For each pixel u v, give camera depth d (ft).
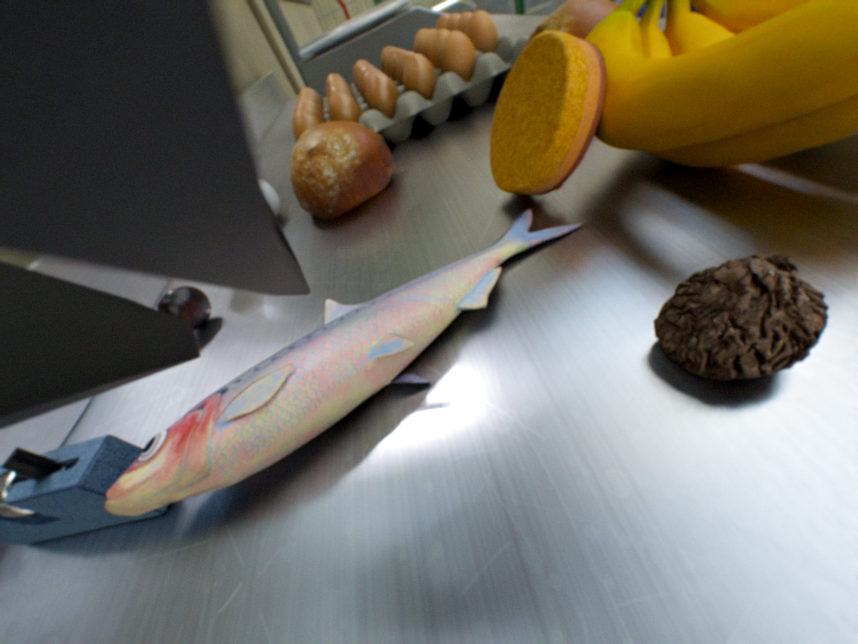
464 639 0.294
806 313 0.300
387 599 0.333
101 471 0.433
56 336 0.194
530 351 0.466
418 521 0.371
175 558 0.442
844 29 0.311
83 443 0.457
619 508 0.318
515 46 1.224
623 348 0.423
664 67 0.456
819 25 0.323
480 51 1.357
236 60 2.874
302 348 0.468
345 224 0.954
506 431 0.404
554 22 0.918
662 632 0.259
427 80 1.247
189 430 0.414
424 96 1.277
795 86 0.349
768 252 0.443
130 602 0.422
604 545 0.304
